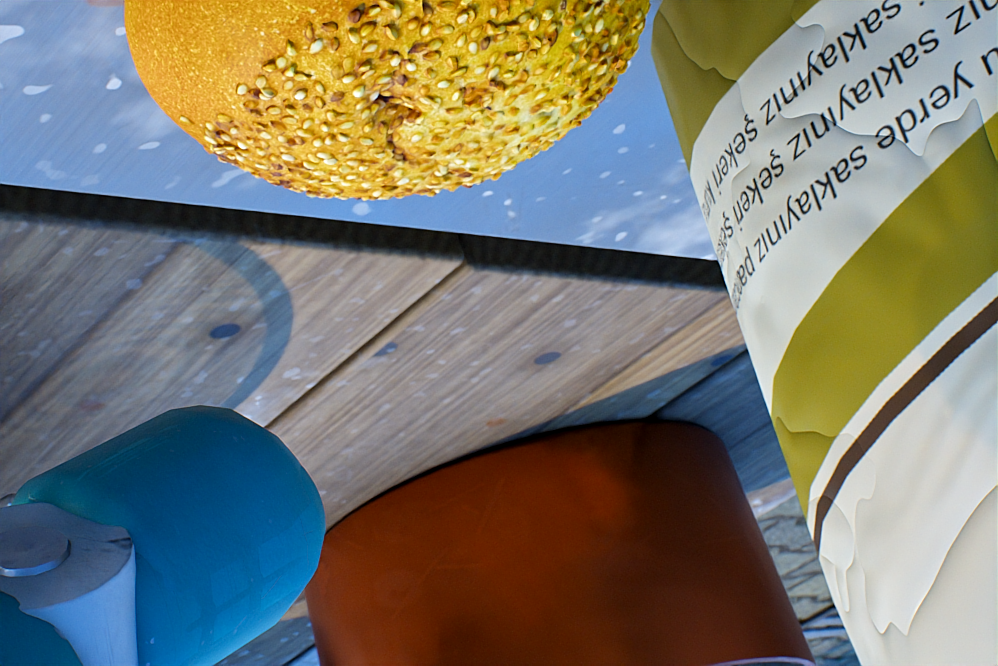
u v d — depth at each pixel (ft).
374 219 1.187
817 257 0.895
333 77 0.813
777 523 12.354
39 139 1.001
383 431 1.689
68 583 0.469
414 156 0.873
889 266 0.857
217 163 1.074
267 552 0.520
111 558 0.480
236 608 0.512
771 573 1.862
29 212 1.204
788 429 0.932
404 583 1.777
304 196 1.136
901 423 0.845
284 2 0.796
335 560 1.849
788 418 0.928
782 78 0.921
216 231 1.294
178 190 1.088
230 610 0.510
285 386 1.542
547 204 1.238
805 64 0.909
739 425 1.958
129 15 0.848
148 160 1.051
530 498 1.770
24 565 0.474
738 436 1.988
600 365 1.700
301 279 1.383
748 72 0.943
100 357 1.400
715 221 0.989
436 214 1.205
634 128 1.181
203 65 0.825
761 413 1.944
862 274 0.870
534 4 0.818
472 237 1.468
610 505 1.774
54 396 1.436
